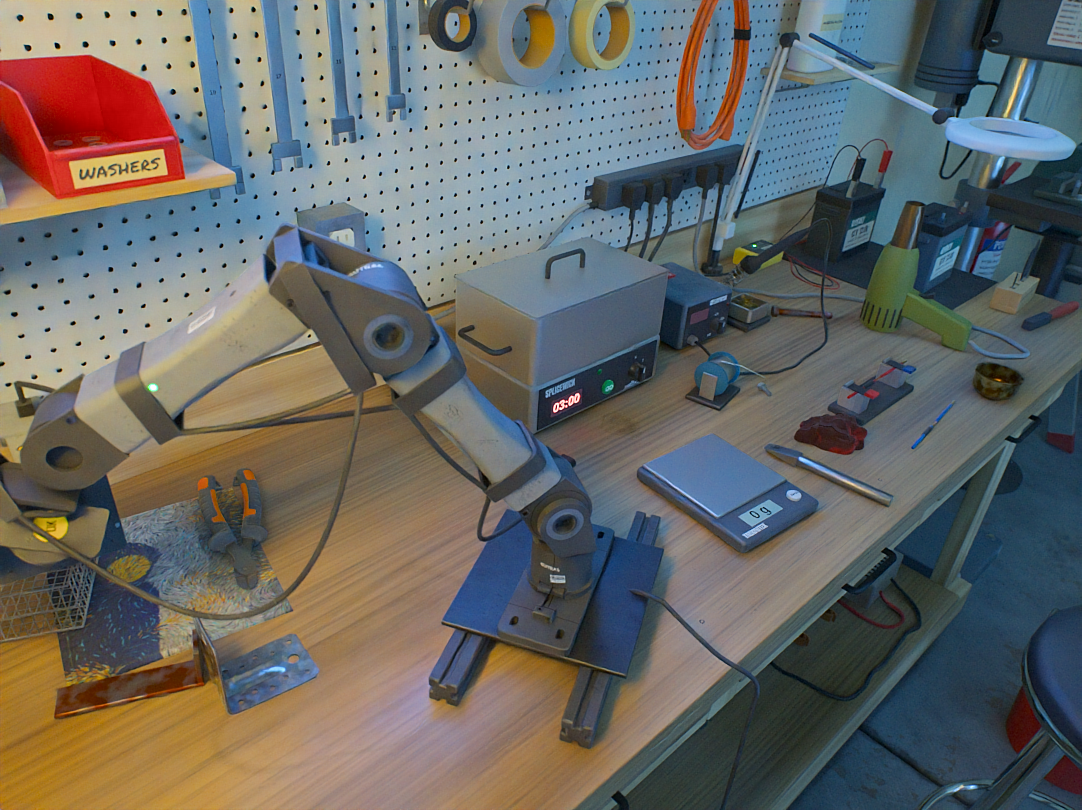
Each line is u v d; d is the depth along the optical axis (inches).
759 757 60.47
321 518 38.74
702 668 32.35
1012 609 87.34
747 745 61.28
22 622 30.97
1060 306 63.55
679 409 48.96
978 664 80.56
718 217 67.64
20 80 30.03
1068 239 88.83
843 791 68.03
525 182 50.24
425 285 48.21
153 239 36.30
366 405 47.41
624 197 54.89
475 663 31.38
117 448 23.85
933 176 96.56
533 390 43.46
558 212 53.41
